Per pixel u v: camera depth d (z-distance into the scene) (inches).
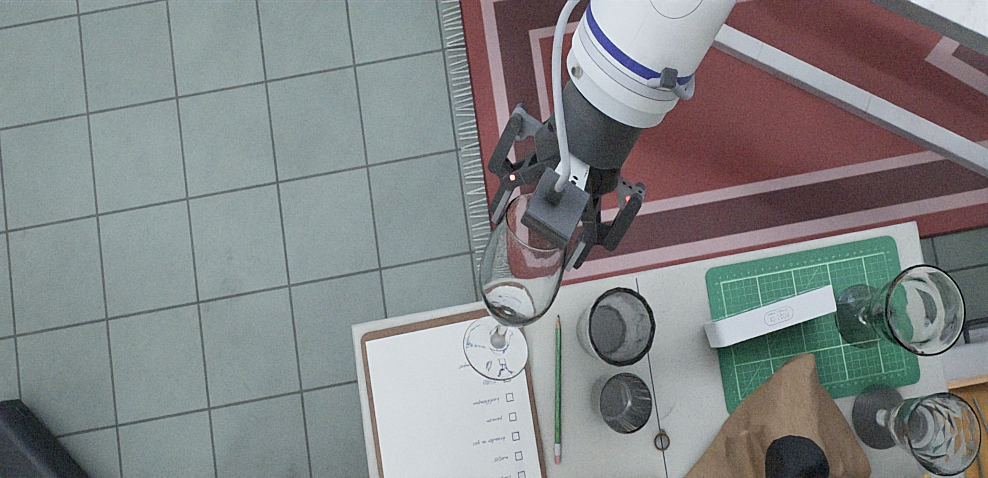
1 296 76.66
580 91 28.92
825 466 44.39
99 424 75.50
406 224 77.16
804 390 45.34
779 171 77.30
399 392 48.23
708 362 48.52
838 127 77.68
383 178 77.59
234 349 76.11
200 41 78.94
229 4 79.28
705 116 77.84
